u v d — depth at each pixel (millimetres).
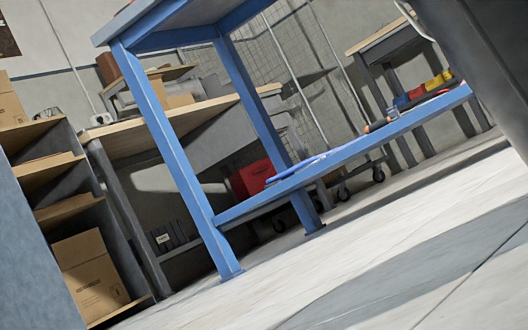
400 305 697
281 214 6437
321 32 6810
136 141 4969
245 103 3224
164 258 4336
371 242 1454
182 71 5972
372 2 6522
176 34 3032
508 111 883
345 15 6666
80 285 3960
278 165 3203
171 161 2768
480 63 876
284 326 928
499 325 474
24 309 3991
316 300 1019
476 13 846
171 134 2784
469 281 650
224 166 6007
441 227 1134
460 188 1674
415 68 6449
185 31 3078
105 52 5435
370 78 6154
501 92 875
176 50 6301
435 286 703
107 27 2753
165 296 4214
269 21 7046
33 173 3943
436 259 858
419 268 854
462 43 882
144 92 2770
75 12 5669
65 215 4078
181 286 5186
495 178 1492
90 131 4242
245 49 6978
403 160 6659
